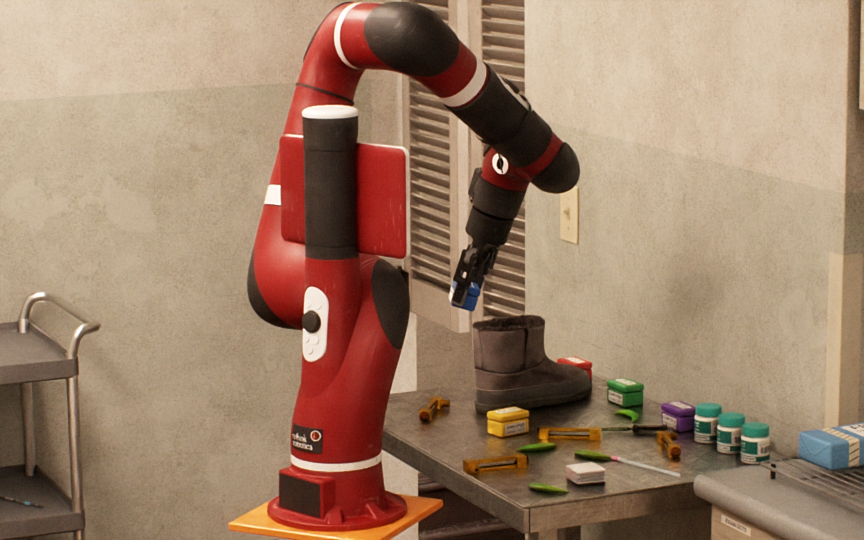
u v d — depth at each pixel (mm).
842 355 3699
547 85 4554
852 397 3722
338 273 3350
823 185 3702
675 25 4084
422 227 5387
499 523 6319
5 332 5056
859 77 3625
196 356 5314
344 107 3345
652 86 4177
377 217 3334
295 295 3469
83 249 5156
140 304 5235
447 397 4253
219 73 5223
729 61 3930
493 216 3900
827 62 3660
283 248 3520
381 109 5408
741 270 3954
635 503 3651
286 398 5429
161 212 5220
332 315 3355
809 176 3737
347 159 3328
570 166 3734
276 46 5270
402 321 3404
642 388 4174
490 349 4092
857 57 3617
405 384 5555
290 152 3434
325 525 3355
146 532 5334
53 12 5034
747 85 3884
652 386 4273
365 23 3506
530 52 4608
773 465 3549
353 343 3369
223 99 5238
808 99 3720
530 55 4610
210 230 5278
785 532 3356
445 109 5224
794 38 3741
